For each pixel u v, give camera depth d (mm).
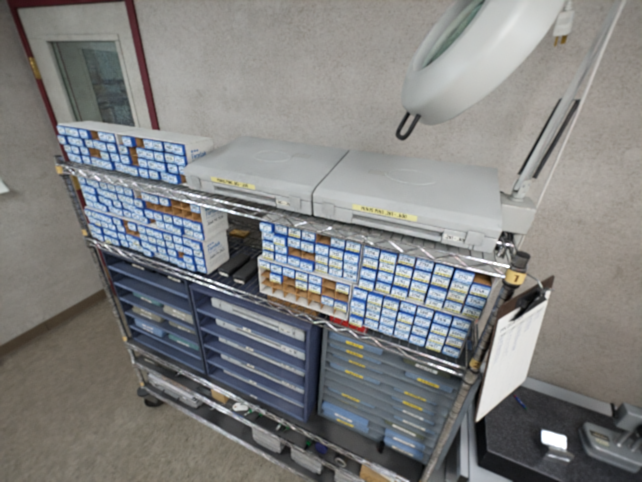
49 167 2069
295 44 1165
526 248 1140
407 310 764
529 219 686
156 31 1391
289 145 977
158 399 1791
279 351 1129
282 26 1157
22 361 2053
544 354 1293
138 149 947
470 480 908
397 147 1175
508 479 911
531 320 665
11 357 2078
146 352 1479
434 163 830
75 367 2030
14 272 2022
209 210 962
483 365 1290
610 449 870
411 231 670
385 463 1089
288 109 1291
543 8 326
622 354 1163
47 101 1916
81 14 1525
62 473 1494
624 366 1179
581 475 846
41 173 2035
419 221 647
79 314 2473
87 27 1545
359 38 1068
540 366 1324
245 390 1303
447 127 1075
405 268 718
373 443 1148
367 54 1080
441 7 941
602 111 893
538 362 1320
